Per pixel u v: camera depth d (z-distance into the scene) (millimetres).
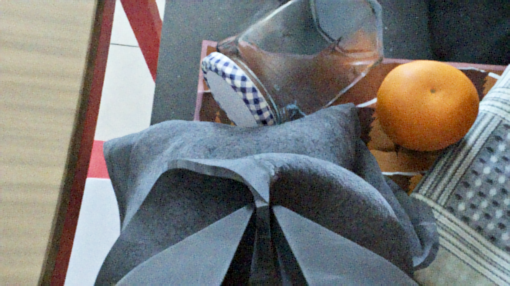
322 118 240
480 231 273
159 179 208
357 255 93
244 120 268
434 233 248
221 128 245
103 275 213
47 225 273
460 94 258
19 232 271
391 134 276
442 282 264
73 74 300
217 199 211
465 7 339
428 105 258
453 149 286
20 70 298
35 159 283
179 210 212
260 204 130
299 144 226
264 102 238
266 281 172
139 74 1281
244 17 324
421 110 257
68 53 304
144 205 213
